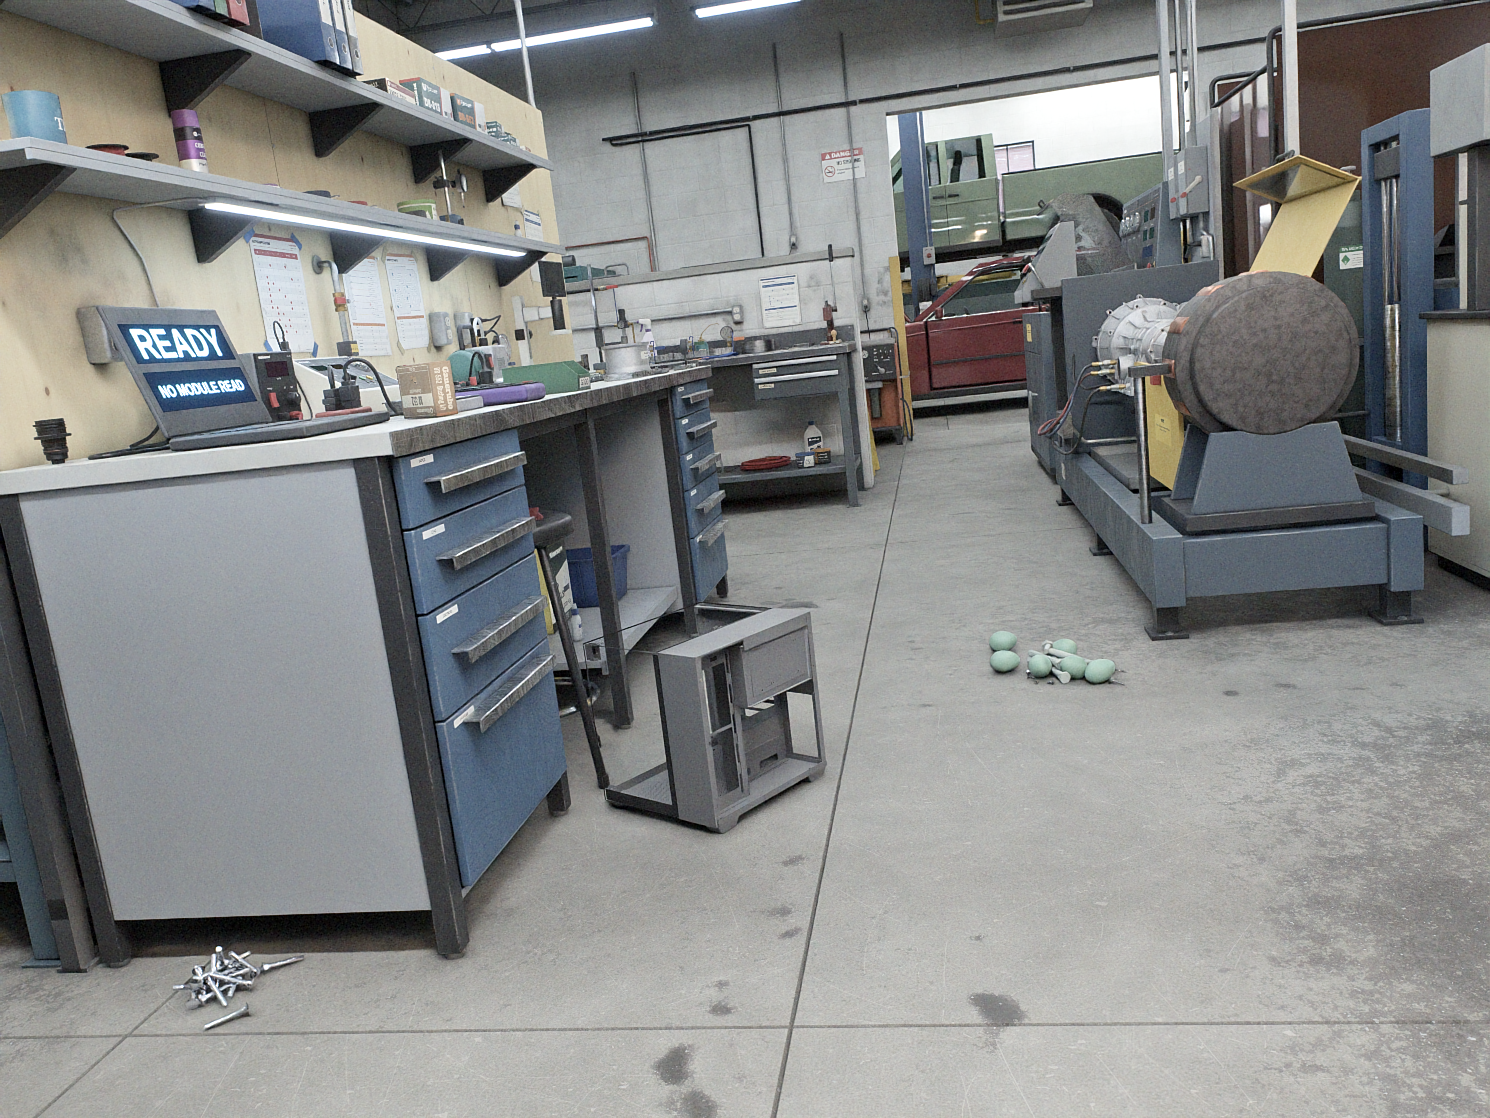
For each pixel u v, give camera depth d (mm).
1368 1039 1479
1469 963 1614
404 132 3410
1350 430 4613
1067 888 1944
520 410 2326
